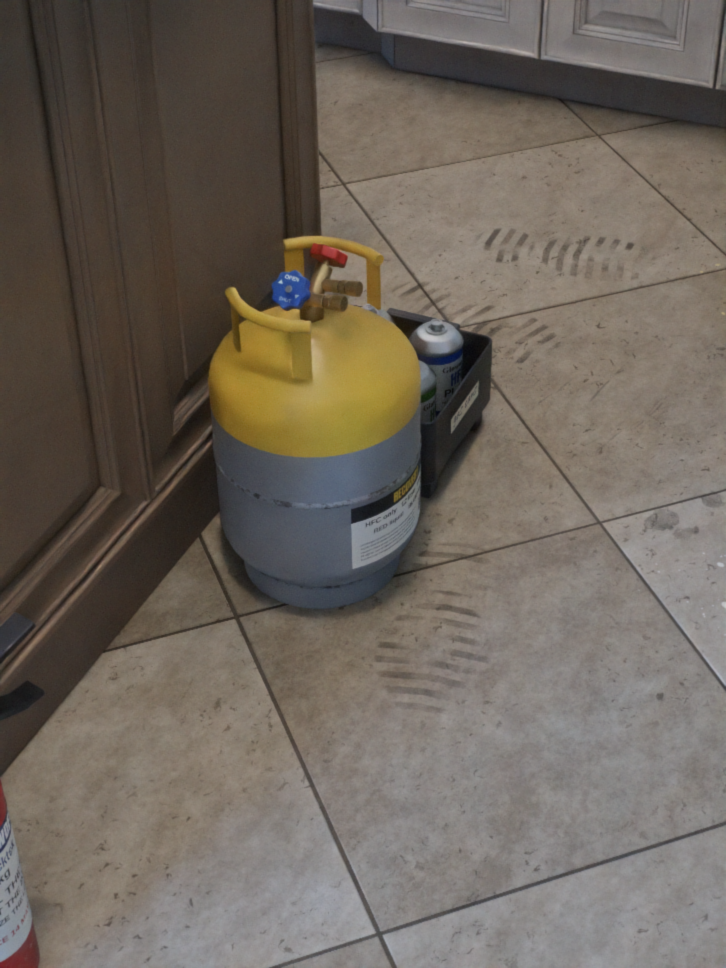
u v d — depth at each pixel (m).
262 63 1.821
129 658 1.802
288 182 1.973
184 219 1.745
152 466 1.815
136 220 1.657
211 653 1.806
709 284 2.389
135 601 1.847
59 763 1.684
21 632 1.332
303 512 1.742
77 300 1.600
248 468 1.734
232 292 1.673
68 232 1.553
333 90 2.916
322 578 1.801
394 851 1.588
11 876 1.391
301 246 1.758
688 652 1.795
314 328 1.703
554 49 2.744
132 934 1.518
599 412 2.146
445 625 1.835
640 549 1.931
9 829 1.375
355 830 1.609
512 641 1.813
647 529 1.959
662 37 2.653
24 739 1.693
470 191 2.619
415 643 1.813
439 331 2.019
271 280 1.986
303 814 1.626
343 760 1.680
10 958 1.434
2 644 1.326
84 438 1.679
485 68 2.901
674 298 2.361
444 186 2.633
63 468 1.644
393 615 1.849
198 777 1.666
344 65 2.998
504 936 1.510
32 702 1.377
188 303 1.802
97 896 1.553
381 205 2.588
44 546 1.670
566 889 1.550
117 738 1.709
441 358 2.009
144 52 1.600
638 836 1.598
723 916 1.524
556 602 1.861
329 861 1.580
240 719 1.728
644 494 2.011
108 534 1.772
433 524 1.973
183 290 1.784
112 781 1.664
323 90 2.917
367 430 1.692
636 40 2.671
